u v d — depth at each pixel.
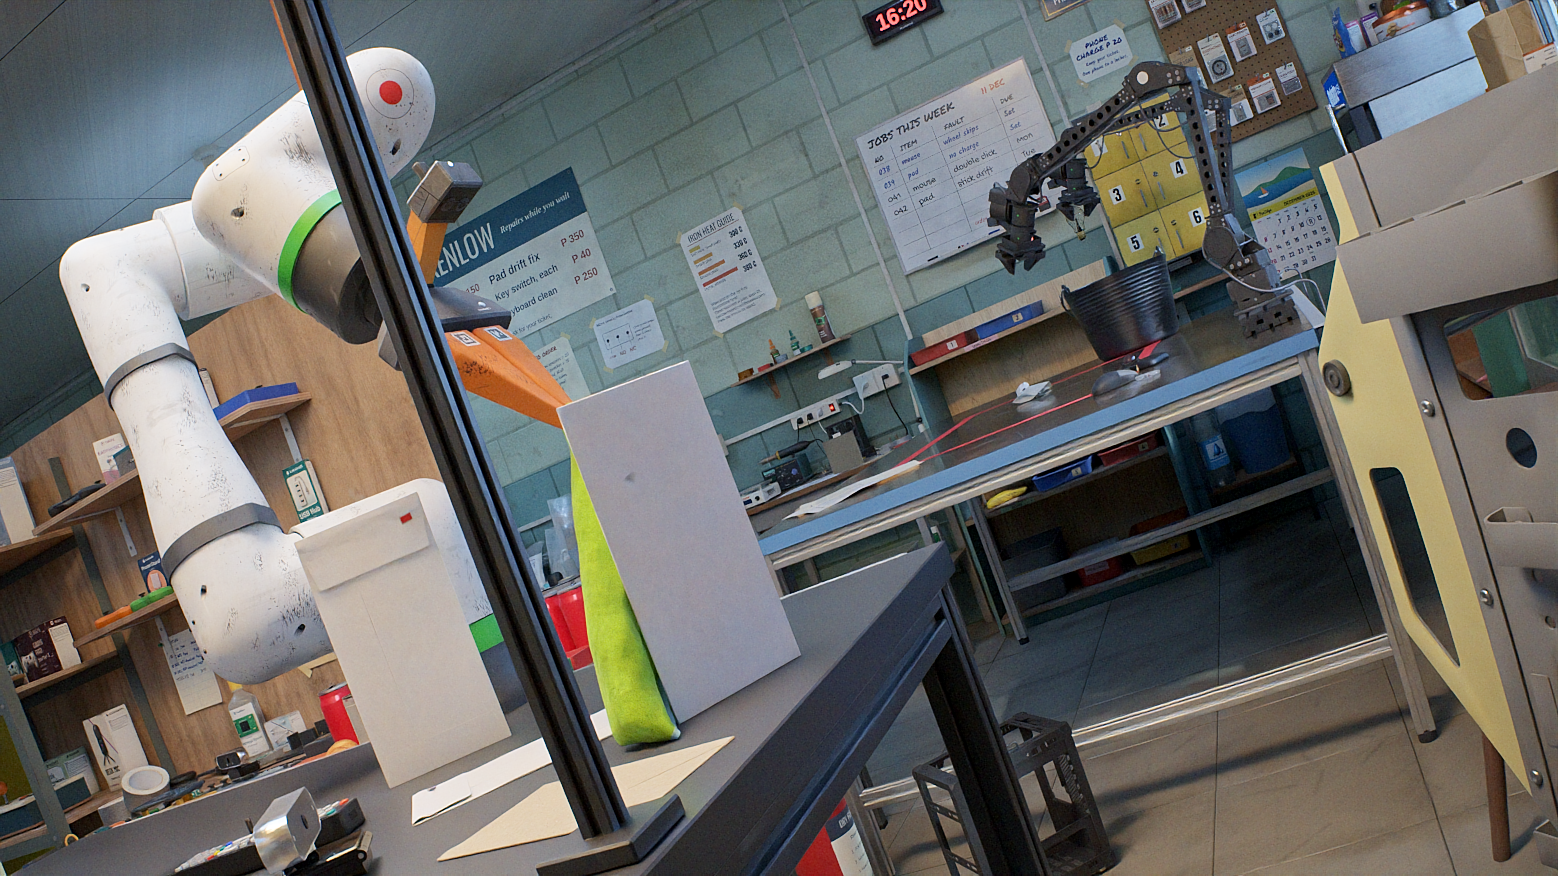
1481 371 3.056
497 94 5.337
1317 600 3.400
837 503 2.793
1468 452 1.024
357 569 1.112
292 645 1.213
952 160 4.737
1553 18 3.258
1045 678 3.836
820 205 4.959
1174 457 4.256
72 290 1.286
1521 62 2.049
